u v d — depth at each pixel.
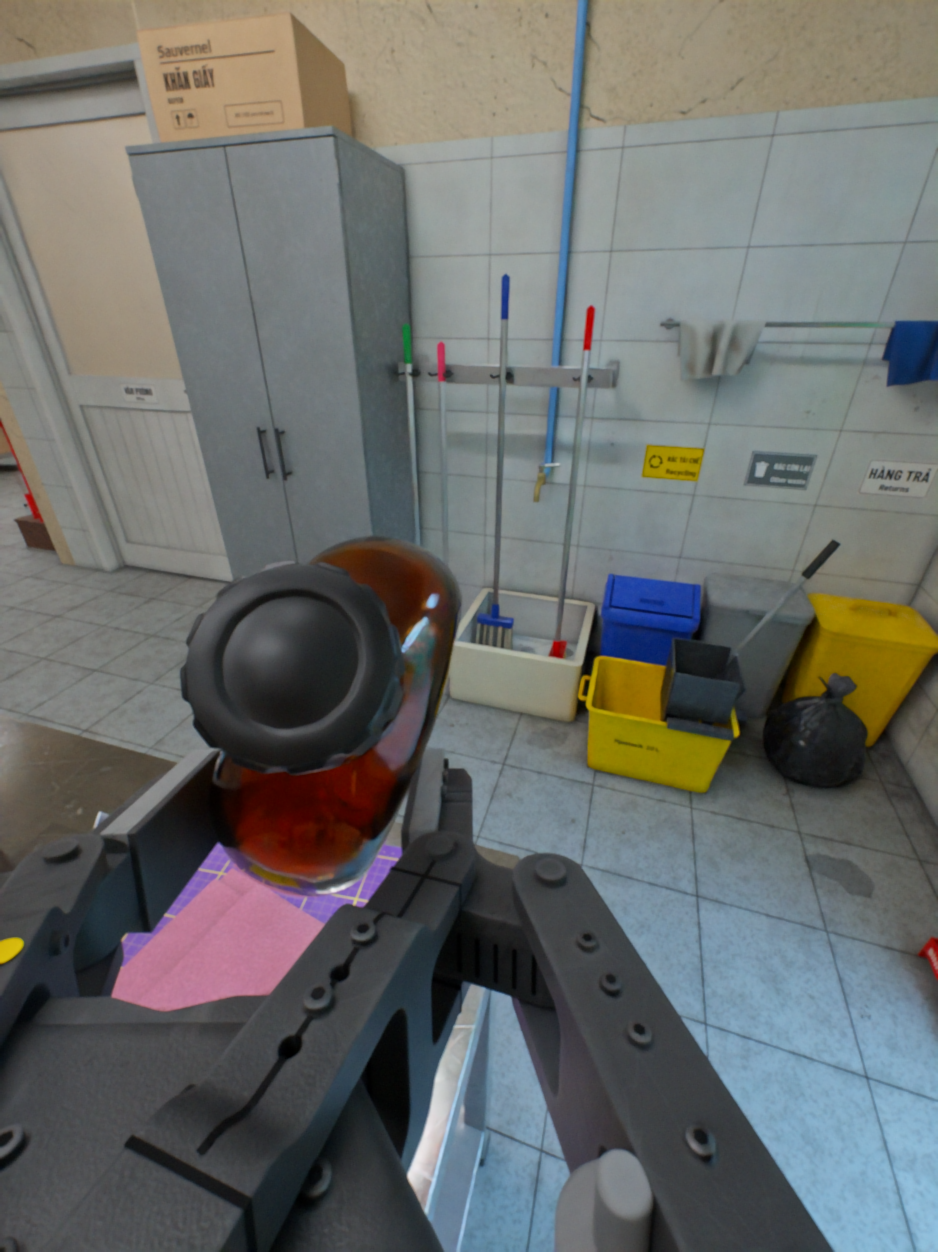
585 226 1.651
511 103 1.568
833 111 1.380
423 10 1.529
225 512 2.044
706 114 1.456
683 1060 0.056
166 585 2.950
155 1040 0.060
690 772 1.628
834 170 1.431
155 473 2.779
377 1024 0.058
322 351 1.626
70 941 0.073
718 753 1.555
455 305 1.869
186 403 2.501
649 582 1.905
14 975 0.062
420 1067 0.072
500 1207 0.889
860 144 1.394
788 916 1.324
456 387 2.003
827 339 1.605
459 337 1.915
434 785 0.113
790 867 1.442
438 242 1.792
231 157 1.445
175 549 2.994
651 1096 0.053
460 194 1.709
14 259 2.405
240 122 1.452
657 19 1.399
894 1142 0.961
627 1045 0.058
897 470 1.708
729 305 1.637
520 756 1.804
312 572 0.079
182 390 2.474
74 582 2.979
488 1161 0.937
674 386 1.785
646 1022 0.060
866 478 1.744
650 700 1.865
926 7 1.260
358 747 0.075
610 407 1.875
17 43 1.896
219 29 1.366
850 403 1.663
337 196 1.413
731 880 1.408
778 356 1.661
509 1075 1.043
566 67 1.495
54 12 1.815
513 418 1.994
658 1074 0.055
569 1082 0.064
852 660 1.707
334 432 1.744
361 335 1.621
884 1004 1.155
